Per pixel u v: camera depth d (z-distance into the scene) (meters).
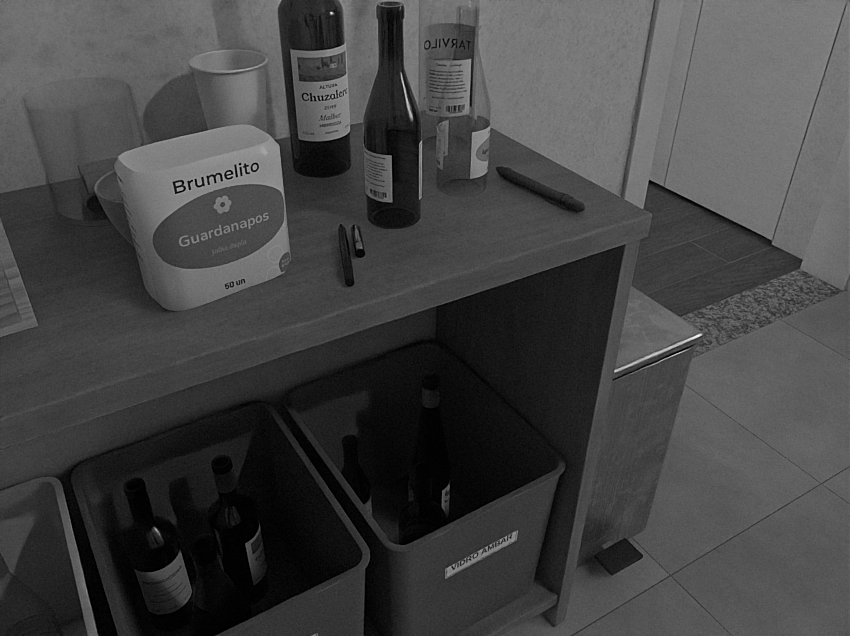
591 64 1.258
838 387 1.847
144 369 0.607
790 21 2.175
